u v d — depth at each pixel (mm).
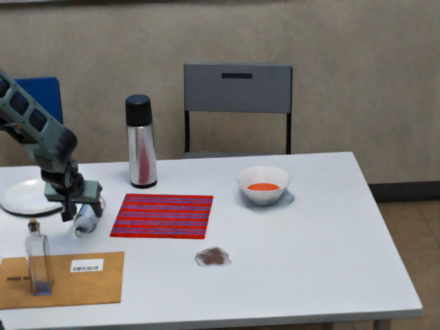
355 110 3454
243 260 1949
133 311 1777
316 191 2252
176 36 3273
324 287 1839
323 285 1846
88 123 3422
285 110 3031
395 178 3609
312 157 2446
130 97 2213
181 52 3304
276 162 2422
